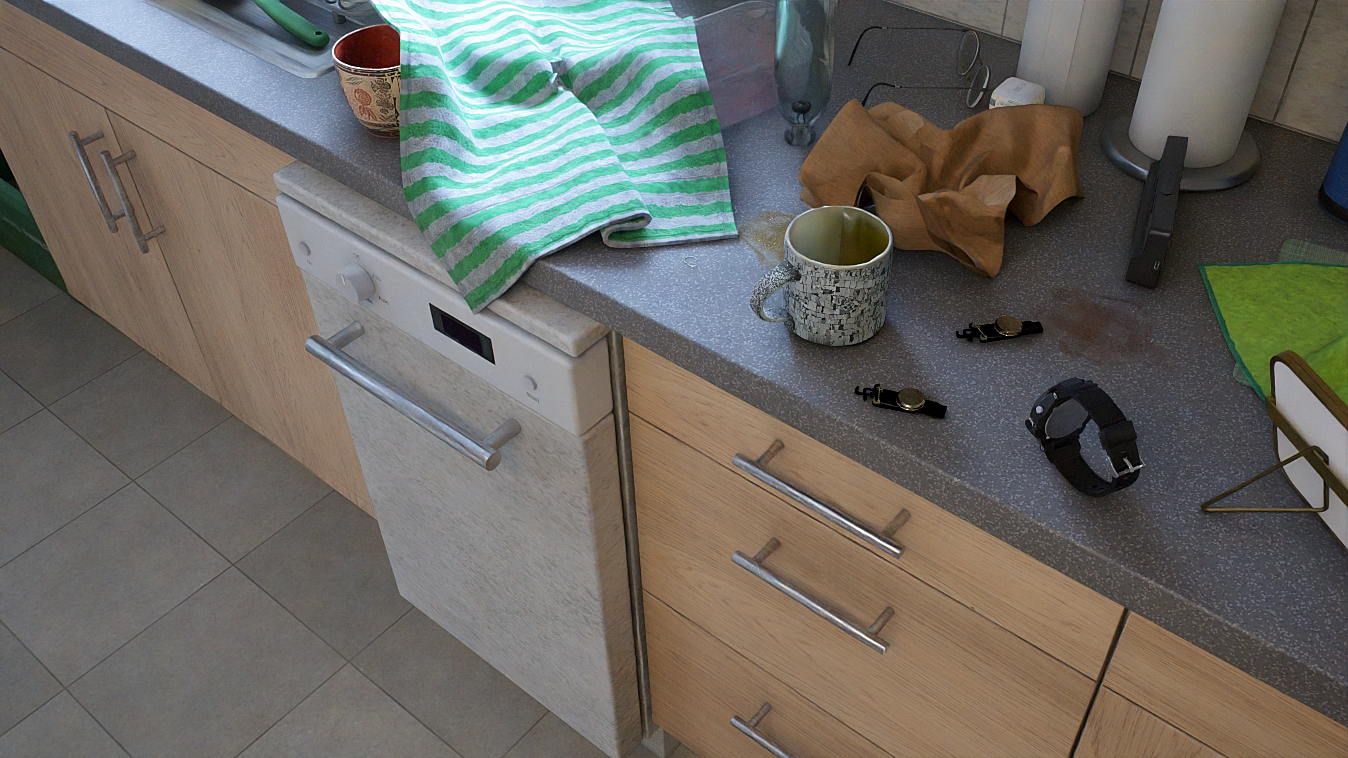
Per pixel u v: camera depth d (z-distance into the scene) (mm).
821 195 1102
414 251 1177
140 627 1885
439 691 1788
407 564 1688
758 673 1307
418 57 1159
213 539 2013
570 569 1338
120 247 1925
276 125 1247
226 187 1520
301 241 1314
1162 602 794
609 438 1195
